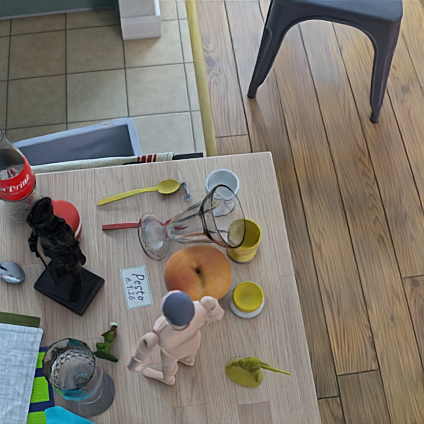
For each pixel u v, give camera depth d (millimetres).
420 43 2316
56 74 2190
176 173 1009
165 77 2199
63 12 2314
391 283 1901
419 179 2061
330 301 1870
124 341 890
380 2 1801
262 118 2140
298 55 2264
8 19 2296
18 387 847
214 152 2072
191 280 858
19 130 2086
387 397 1751
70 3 2282
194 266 869
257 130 2118
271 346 895
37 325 893
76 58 2223
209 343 894
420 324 1848
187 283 856
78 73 2195
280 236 969
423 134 2139
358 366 1788
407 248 1953
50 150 1556
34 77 2182
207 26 2307
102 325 899
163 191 990
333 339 1821
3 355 865
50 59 2218
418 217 2001
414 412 1734
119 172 1006
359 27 1815
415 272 1919
